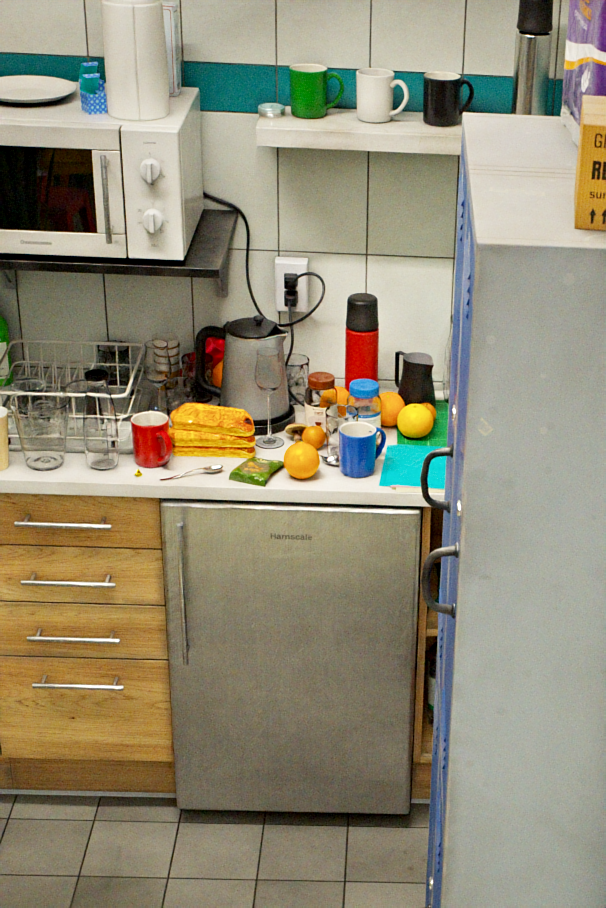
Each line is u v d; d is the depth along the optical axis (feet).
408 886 11.769
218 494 10.789
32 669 11.624
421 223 11.692
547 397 6.170
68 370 11.815
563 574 6.582
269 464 10.953
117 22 9.831
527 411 6.198
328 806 12.194
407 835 12.278
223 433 11.067
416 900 11.641
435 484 10.917
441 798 7.782
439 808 7.959
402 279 11.909
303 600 11.241
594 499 6.406
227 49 11.017
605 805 7.214
